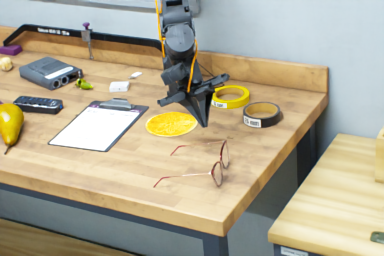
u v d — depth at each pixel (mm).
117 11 2201
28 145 1867
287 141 1775
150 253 2616
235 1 2000
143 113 1960
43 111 2007
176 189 1635
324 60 1955
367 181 1813
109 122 1928
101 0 2184
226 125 1867
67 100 2072
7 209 2885
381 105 1938
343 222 1680
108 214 1724
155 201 1602
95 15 2246
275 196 2238
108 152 1802
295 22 1945
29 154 1827
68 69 2180
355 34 1882
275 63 2003
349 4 1853
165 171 1704
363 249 1592
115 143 1835
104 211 1726
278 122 1856
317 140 2078
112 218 2626
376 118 1962
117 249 2689
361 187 1793
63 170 1747
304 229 1670
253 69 2044
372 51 1881
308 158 2041
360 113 1977
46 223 2812
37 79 2163
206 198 1594
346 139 1994
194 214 1548
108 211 1719
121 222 2613
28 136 1909
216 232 1539
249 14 1998
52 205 2748
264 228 2316
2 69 2278
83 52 2307
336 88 1976
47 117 1992
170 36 1621
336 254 1611
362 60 1905
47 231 2754
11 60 2360
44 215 2796
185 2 1704
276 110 1859
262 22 1990
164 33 1692
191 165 1716
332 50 1931
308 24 1930
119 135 1864
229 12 2024
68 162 1777
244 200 1599
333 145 1973
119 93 2082
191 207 1570
